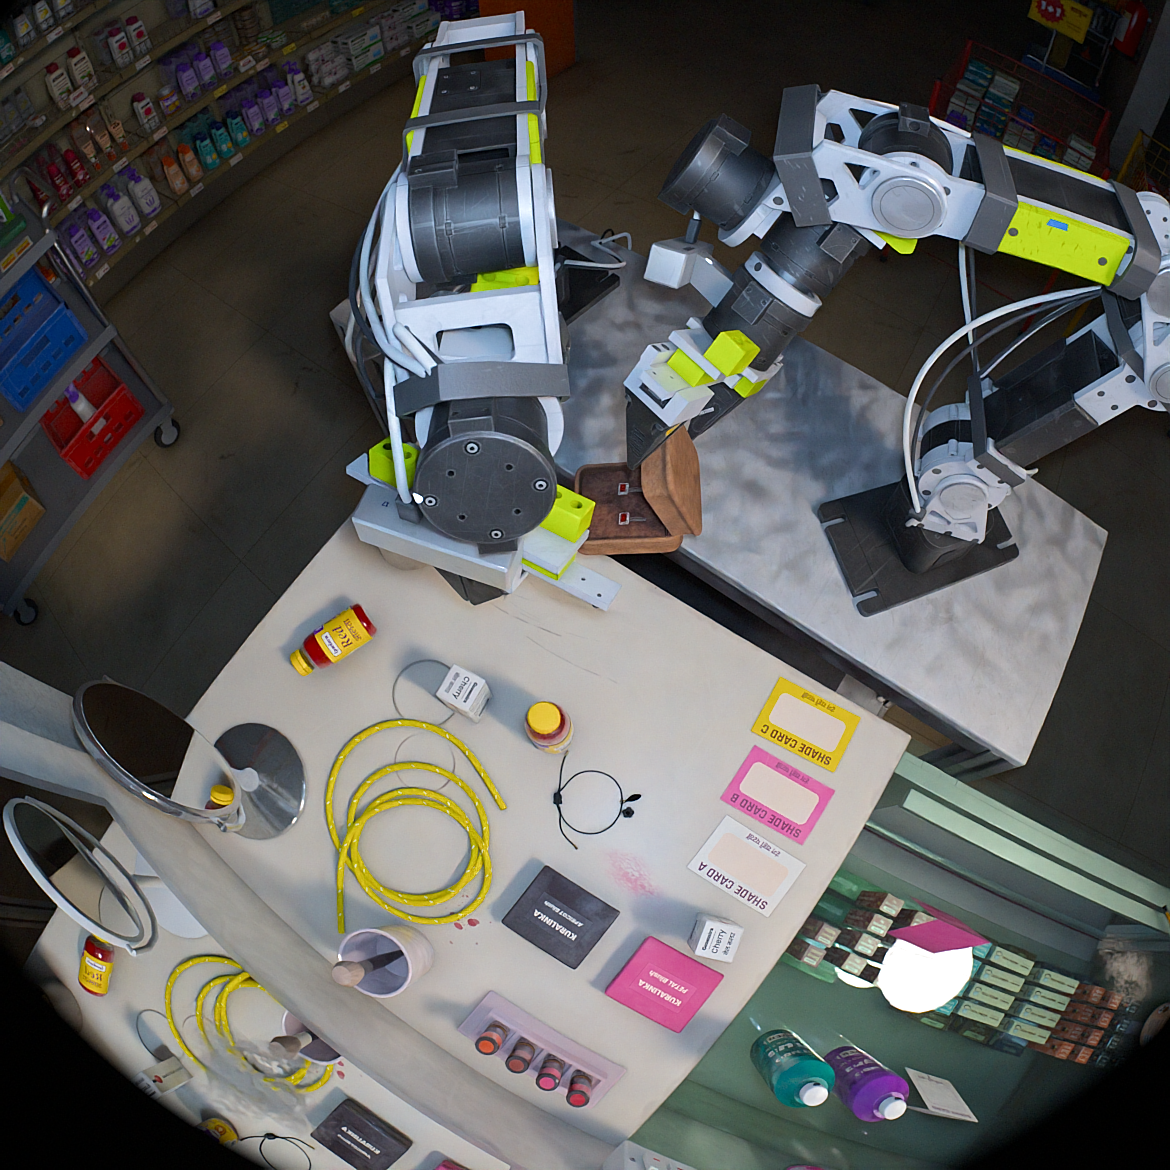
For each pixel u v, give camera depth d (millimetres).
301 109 2582
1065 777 1363
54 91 1505
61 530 1543
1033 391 472
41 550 1521
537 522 311
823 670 1298
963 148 356
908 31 3477
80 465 1588
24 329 1483
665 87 2859
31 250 1104
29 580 1474
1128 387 390
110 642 1547
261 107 2451
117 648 1540
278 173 2607
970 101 1772
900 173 329
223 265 2301
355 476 460
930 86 3035
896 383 1968
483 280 362
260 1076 228
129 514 1755
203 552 1697
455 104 353
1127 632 1545
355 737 596
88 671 1498
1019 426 471
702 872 540
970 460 511
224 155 2402
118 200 2047
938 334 2074
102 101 1955
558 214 2351
